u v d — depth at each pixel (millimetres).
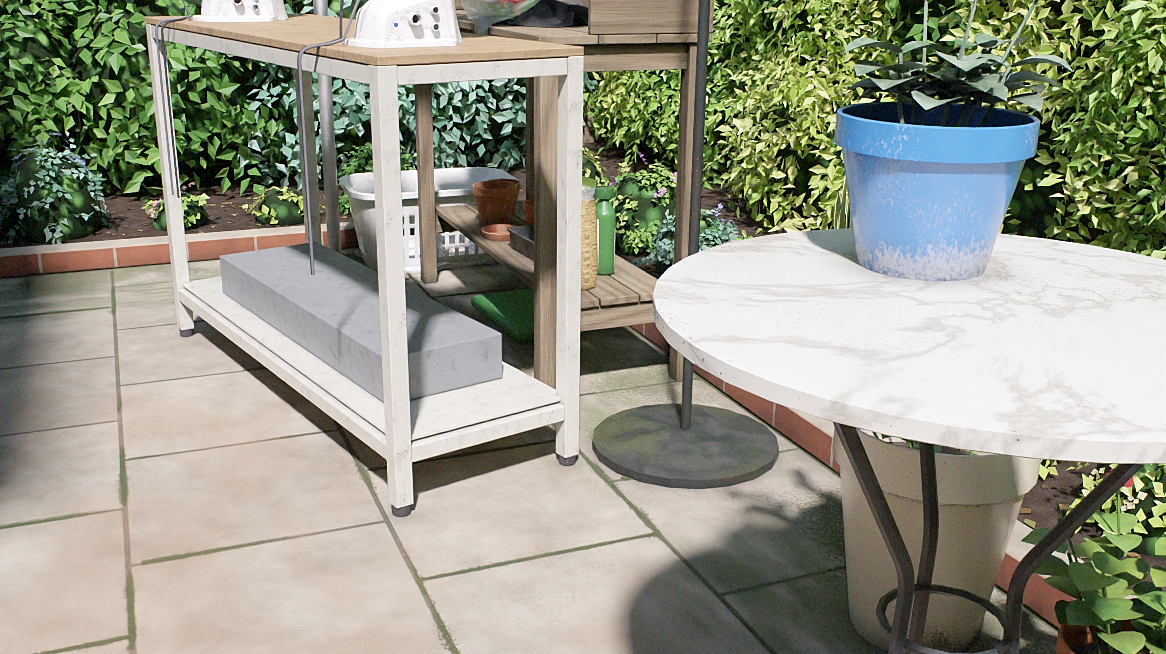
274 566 1924
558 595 1849
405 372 2016
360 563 1937
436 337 2309
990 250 1090
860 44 1084
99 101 4336
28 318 3186
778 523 2093
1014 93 3229
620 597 1845
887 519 1009
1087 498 1009
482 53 1941
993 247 1103
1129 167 2860
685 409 2374
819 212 4044
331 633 1737
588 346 3023
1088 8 2913
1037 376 834
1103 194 2989
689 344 904
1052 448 734
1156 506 1872
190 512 2104
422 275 3580
